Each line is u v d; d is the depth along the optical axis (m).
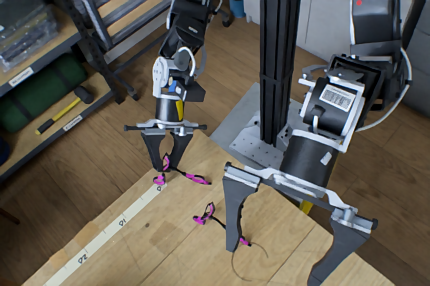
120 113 1.877
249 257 0.685
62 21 1.538
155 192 0.778
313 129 0.418
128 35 1.790
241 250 0.693
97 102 1.791
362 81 0.432
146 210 0.759
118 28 1.589
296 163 0.385
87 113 1.784
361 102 0.385
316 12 1.680
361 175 1.549
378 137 1.640
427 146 1.588
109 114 1.881
